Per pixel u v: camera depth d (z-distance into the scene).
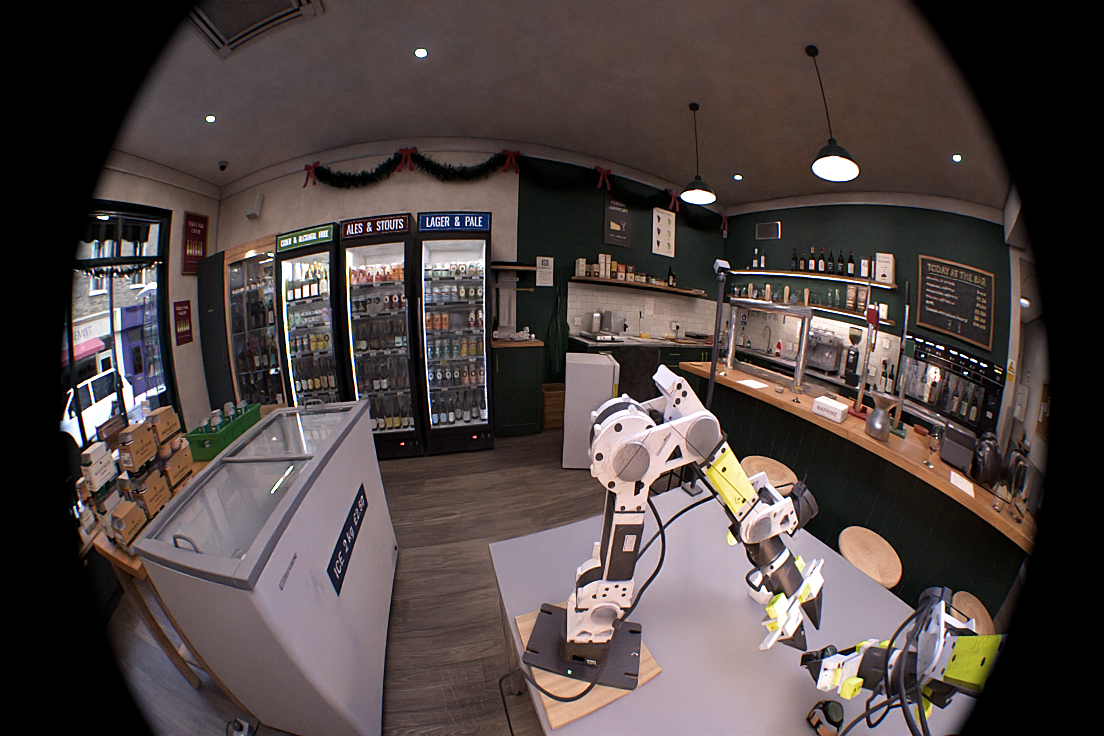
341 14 0.564
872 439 0.752
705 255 3.957
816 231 2.438
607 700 0.344
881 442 0.717
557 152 2.830
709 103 1.575
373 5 0.616
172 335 1.076
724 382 1.627
